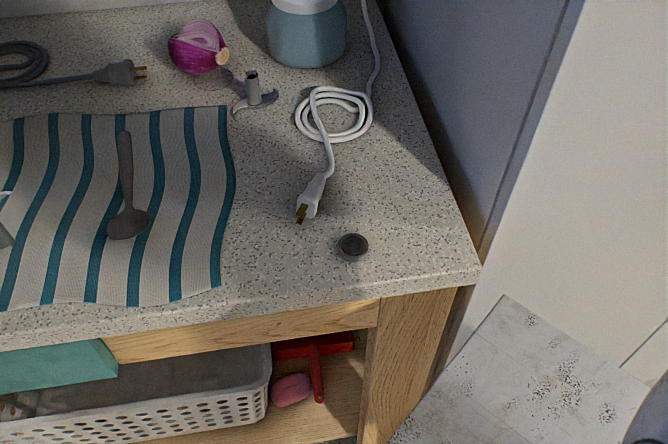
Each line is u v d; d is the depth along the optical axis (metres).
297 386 1.119
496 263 0.596
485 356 0.472
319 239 0.542
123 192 0.577
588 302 0.712
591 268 0.640
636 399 0.448
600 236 0.586
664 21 0.375
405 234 0.545
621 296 0.714
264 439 1.083
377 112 0.662
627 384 0.456
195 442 1.080
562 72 0.396
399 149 0.621
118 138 0.631
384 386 0.804
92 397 1.135
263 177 0.595
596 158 0.481
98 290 0.504
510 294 0.659
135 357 0.611
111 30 0.775
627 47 0.388
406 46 0.782
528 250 0.585
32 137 0.635
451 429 0.433
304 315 0.597
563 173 0.490
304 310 0.589
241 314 0.515
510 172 0.496
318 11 0.664
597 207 0.541
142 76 0.693
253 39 0.759
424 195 0.578
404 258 0.527
